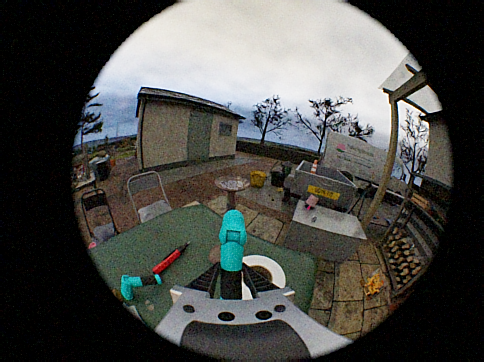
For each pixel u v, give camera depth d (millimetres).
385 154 2349
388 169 686
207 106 3079
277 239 1246
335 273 692
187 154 3230
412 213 457
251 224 1459
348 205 1301
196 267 241
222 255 115
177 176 2411
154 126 1848
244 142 8523
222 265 107
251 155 7634
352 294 349
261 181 2622
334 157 3448
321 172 2742
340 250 784
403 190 1945
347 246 743
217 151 4572
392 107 479
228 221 148
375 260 637
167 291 102
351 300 285
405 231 480
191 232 385
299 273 277
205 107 3052
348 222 922
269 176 3673
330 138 3367
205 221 472
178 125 2572
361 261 732
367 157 2805
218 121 4049
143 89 1285
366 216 927
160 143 2204
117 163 1846
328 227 858
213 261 255
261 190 2601
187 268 222
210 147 4140
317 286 587
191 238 355
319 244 885
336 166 3476
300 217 998
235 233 131
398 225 655
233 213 188
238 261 113
